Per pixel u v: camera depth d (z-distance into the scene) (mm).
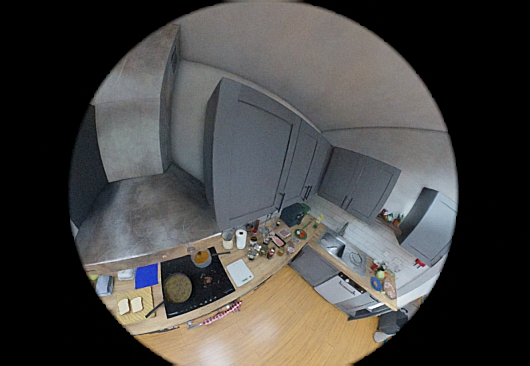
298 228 1366
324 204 1471
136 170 199
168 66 112
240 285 596
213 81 342
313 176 976
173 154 426
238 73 369
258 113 336
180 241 216
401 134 443
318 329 549
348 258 898
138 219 167
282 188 679
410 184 466
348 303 643
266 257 898
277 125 419
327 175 1102
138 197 190
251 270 749
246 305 894
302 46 173
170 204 248
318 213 1576
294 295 1080
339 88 390
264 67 333
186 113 365
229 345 364
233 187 438
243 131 342
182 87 272
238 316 734
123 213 140
